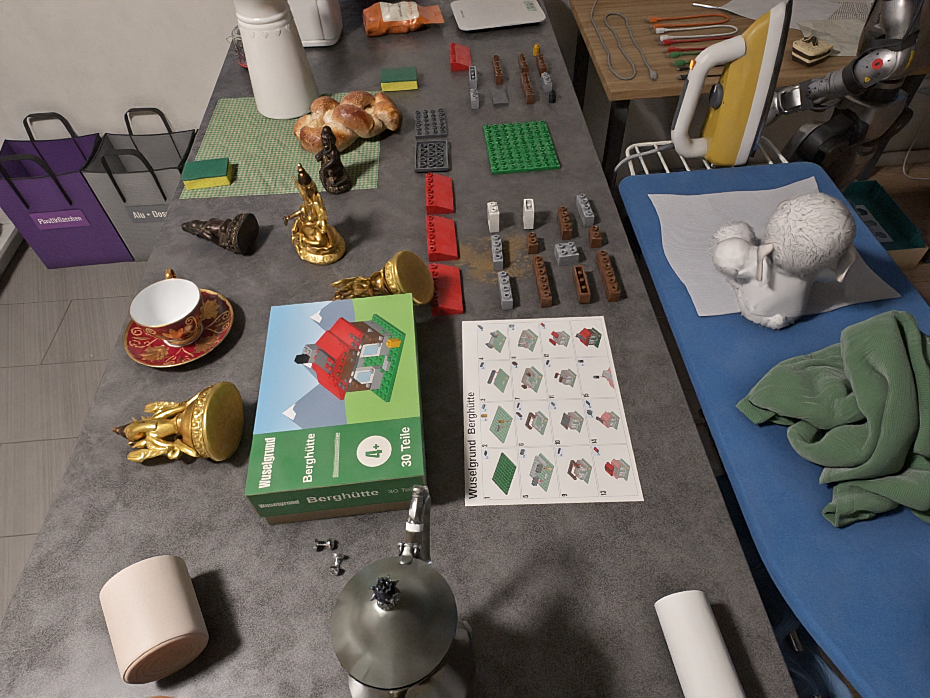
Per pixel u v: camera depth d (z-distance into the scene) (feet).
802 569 2.283
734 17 6.112
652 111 7.784
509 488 2.454
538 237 3.430
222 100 4.521
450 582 2.228
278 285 3.258
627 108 5.587
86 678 2.081
